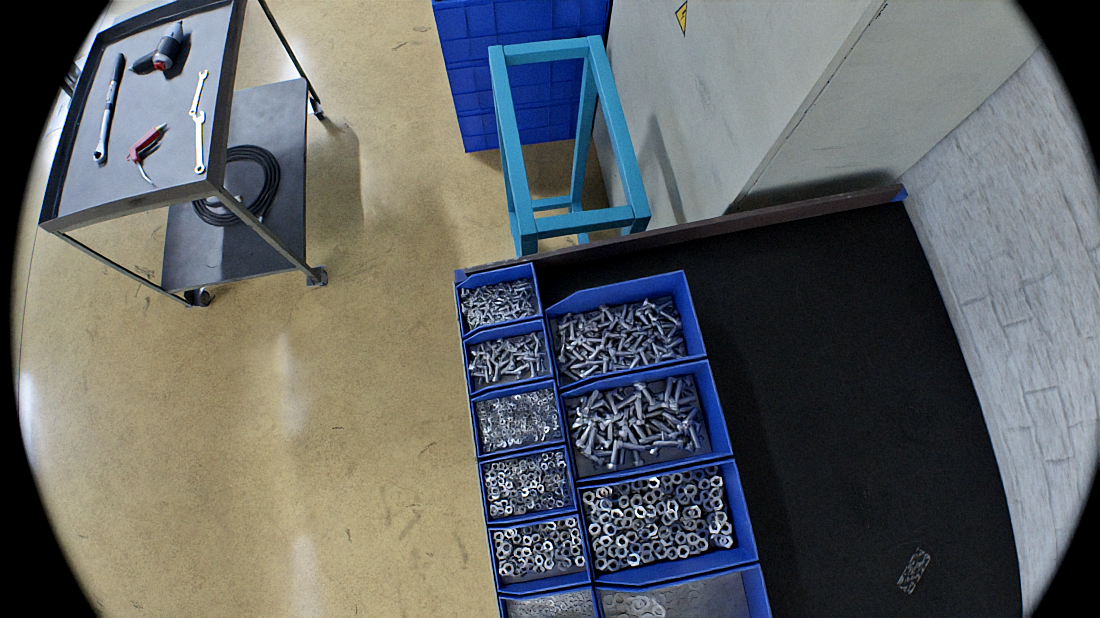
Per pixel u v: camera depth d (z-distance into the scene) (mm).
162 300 1972
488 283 944
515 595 767
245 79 2342
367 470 1816
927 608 743
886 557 775
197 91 1325
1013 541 755
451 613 1681
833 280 918
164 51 1306
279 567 1691
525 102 2003
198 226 1794
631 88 1508
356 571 1706
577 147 1613
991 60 635
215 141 1240
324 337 1961
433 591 1701
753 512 816
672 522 781
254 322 1965
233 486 1767
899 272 912
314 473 1801
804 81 681
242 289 2005
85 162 1248
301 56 2397
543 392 881
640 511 798
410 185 2187
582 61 1840
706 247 956
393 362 1944
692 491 796
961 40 590
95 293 1965
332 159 2212
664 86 1233
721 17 877
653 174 1444
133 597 1604
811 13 629
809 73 666
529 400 880
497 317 924
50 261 1998
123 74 1351
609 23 1737
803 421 851
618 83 1639
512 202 1865
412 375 1932
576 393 846
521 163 1089
